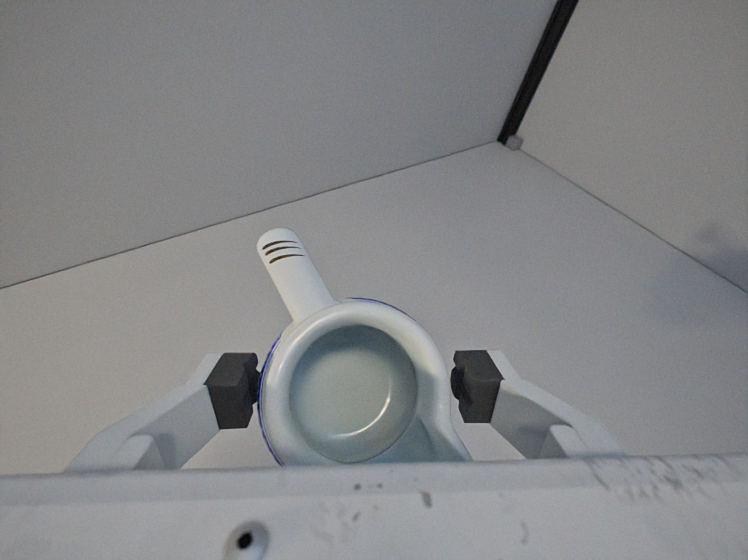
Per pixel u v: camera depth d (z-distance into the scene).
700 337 0.507
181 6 0.339
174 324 0.428
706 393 0.446
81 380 0.372
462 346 0.452
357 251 0.547
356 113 0.553
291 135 0.514
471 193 0.690
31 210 0.392
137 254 0.494
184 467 0.330
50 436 0.334
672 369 0.465
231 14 0.366
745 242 0.560
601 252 0.612
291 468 0.056
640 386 0.442
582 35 0.636
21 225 0.397
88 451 0.065
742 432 0.416
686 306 0.546
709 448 0.398
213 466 0.333
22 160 0.355
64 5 0.295
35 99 0.327
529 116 0.785
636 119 0.618
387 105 0.577
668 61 0.551
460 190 0.693
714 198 0.571
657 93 0.579
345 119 0.549
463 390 0.099
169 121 0.407
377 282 0.509
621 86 0.617
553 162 0.781
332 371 0.155
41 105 0.333
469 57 0.604
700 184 0.579
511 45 0.642
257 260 0.512
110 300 0.440
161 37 0.347
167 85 0.380
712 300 0.562
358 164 0.639
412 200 0.653
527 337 0.473
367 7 0.442
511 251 0.587
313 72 0.463
